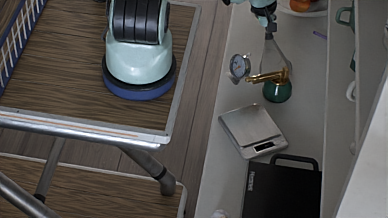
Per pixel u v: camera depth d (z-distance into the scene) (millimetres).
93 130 1593
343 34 1606
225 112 1885
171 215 2415
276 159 1749
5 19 1786
